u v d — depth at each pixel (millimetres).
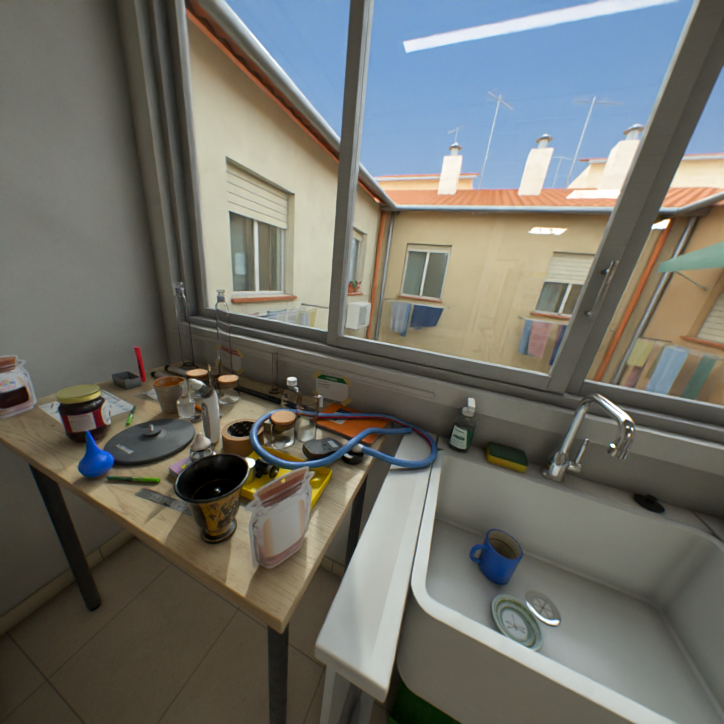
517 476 674
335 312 899
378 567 426
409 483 611
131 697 818
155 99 911
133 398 840
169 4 854
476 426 772
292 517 408
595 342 675
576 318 649
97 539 1139
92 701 803
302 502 423
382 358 869
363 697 803
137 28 831
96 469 519
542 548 692
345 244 824
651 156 529
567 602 603
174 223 1052
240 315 1111
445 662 394
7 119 703
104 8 818
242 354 1054
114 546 1204
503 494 698
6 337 784
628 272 614
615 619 581
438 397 791
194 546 428
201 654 922
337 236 822
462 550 697
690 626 542
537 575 655
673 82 493
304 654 949
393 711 843
